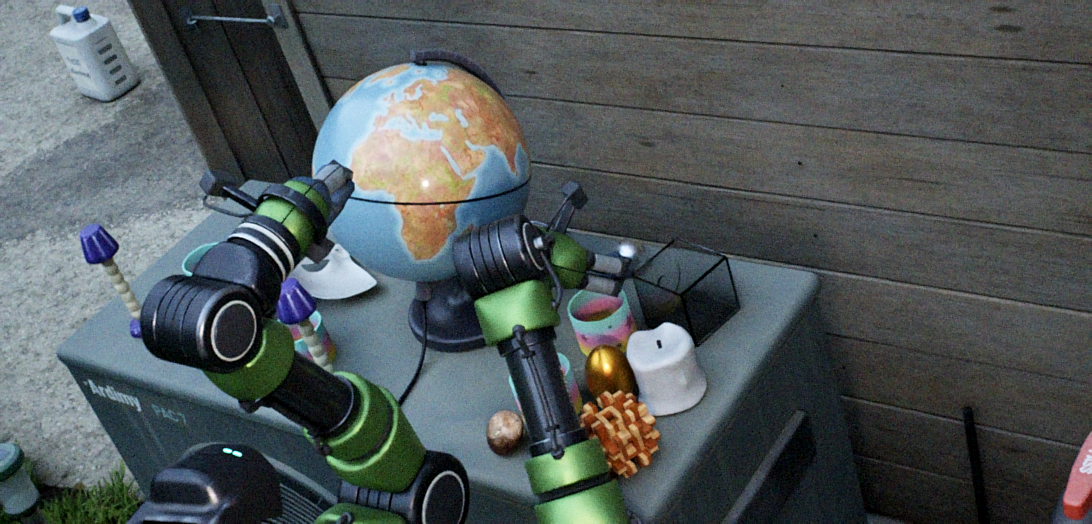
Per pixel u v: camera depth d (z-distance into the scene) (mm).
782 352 1644
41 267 3736
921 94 1764
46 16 5198
